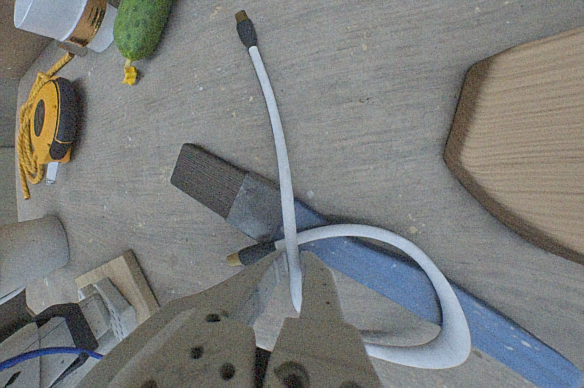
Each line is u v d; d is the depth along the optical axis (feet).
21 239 0.646
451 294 0.223
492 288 0.247
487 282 0.249
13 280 0.586
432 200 0.290
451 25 0.282
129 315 0.507
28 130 1.110
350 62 0.364
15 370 0.306
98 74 0.734
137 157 0.602
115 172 0.649
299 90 0.406
